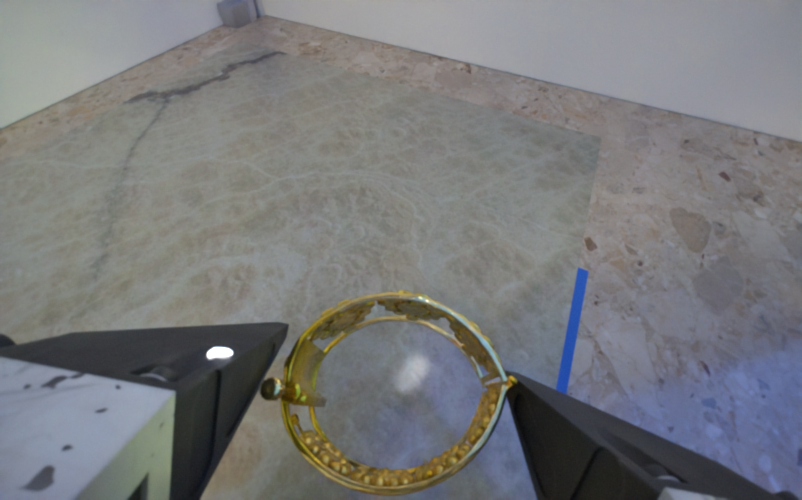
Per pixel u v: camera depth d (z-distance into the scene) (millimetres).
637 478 59
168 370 58
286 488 155
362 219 257
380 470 116
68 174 279
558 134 331
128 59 392
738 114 344
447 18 399
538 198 276
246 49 429
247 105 350
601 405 182
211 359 70
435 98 367
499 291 221
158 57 416
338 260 233
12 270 222
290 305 211
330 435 168
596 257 244
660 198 283
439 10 397
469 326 108
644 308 219
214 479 156
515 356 195
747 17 293
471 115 348
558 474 79
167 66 402
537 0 349
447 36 414
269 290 217
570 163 304
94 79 370
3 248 232
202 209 259
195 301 211
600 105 372
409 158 303
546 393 100
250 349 80
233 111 342
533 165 301
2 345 55
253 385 92
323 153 304
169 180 278
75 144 304
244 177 282
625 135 338
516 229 254
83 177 278
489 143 320
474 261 235
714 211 275
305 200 268
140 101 349
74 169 283
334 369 188
